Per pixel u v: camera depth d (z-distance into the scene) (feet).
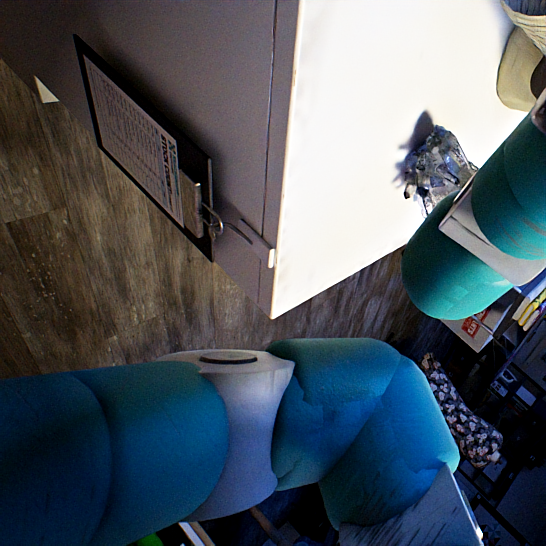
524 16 0.977
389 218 1.500
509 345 22.907
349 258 1.455
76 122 3.411
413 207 1.593
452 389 12.902
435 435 0.214
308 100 0.893
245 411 0.170
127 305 4.906
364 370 0.214
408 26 0.986
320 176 1.073
